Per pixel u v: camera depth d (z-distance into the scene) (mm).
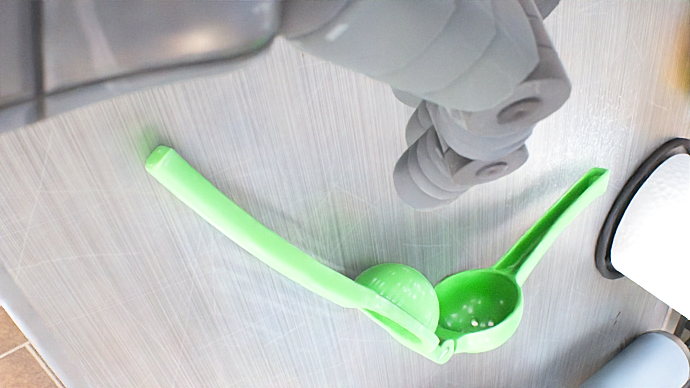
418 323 285
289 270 258
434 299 302
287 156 263
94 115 205
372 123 281
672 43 407
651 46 392
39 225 212
